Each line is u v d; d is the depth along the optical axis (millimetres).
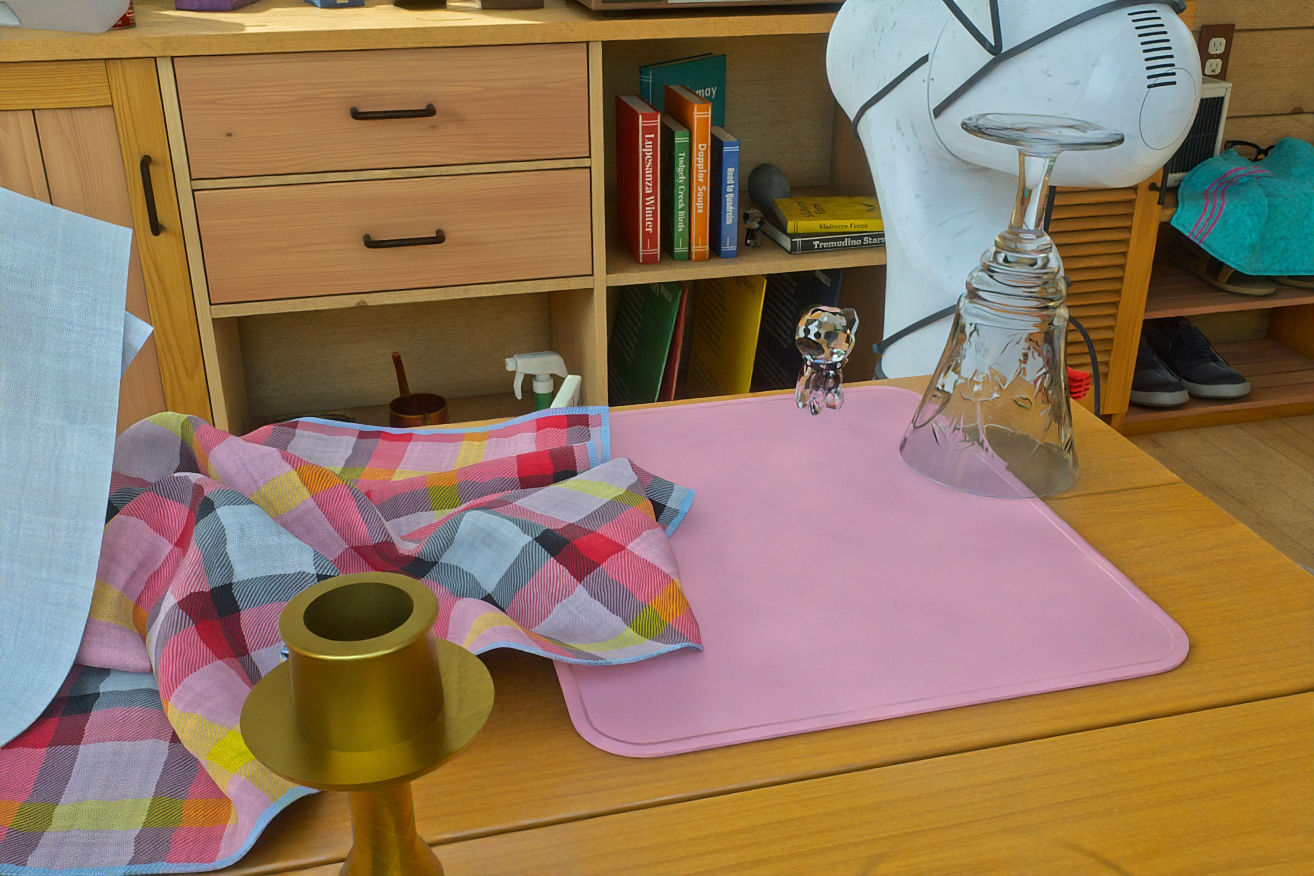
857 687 481
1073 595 538
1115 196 2179
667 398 2077
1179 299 2399
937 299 800
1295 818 421
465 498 590
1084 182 719
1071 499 620
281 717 289
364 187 1770
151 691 470
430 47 1717
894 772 440
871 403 716
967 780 437
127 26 1664
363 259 1811
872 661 496
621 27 1754
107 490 463
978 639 509
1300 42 2534
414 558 519
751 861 402
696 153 1902
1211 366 2500
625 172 1980
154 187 1701
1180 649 503
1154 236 2227
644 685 481
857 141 2252
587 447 608
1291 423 2506
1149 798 429
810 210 2066
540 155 1813
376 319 2285
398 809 300
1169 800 428
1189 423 2473
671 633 499
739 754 449
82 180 1682
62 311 460
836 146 2346
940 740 456
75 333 462
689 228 1965
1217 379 2465
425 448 661
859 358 2348
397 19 1750
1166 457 2370
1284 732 460
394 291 1842
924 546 575
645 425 689
